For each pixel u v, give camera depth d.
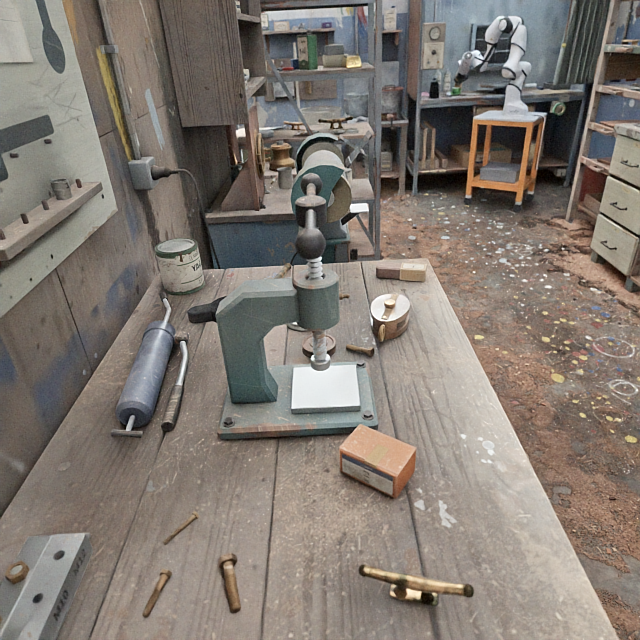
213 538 0.620
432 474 0.691
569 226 3.818
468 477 0.683
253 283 0.731
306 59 2.654
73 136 0.940
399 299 1.049
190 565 0.589
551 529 0.608
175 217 1.639
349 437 0.696
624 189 2.811
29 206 0.788
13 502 0.682
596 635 0.502
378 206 3.025
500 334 2.561
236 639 0.515
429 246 3.624
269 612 0.537
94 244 1.052
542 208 4.237
